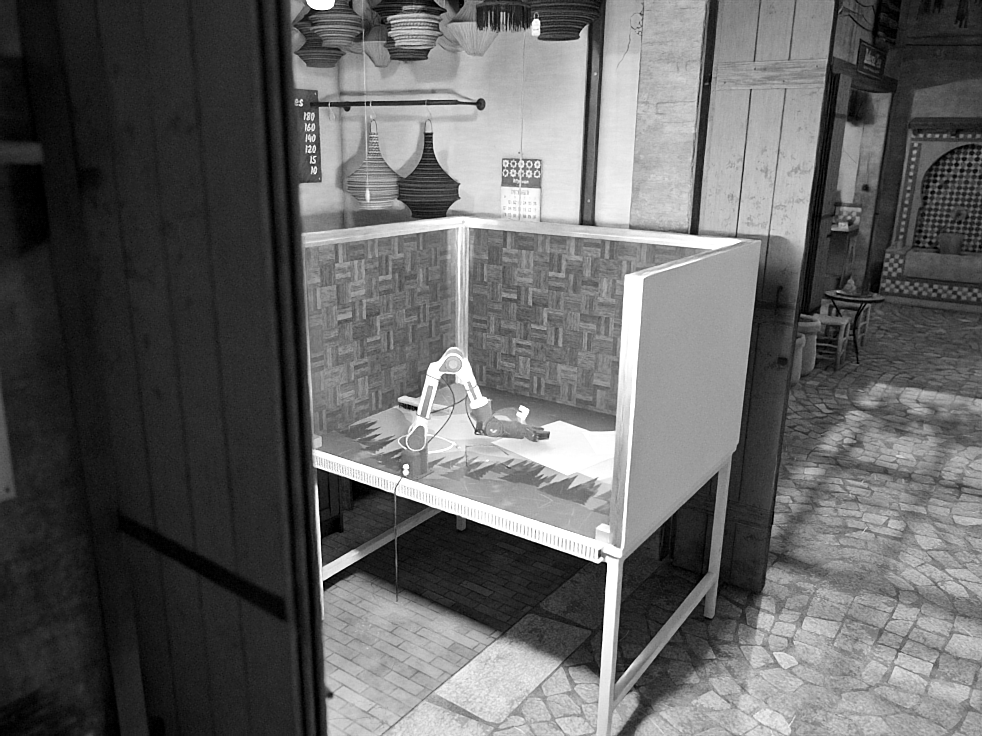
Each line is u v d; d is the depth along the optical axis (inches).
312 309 108.54
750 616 122.07
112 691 53.68
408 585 129.02
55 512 48.37
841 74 254.27
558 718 100.03
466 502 94.08
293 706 42.98
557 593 127.48
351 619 119.70
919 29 350.40
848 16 270.19
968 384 242.84
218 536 43.82
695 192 120.51
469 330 137.13
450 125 143.31
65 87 44.11
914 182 360.45
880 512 157.43
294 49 146.72
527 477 101.01
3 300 43.98
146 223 41.34
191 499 44.72
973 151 348.25
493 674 107.92
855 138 364.14
